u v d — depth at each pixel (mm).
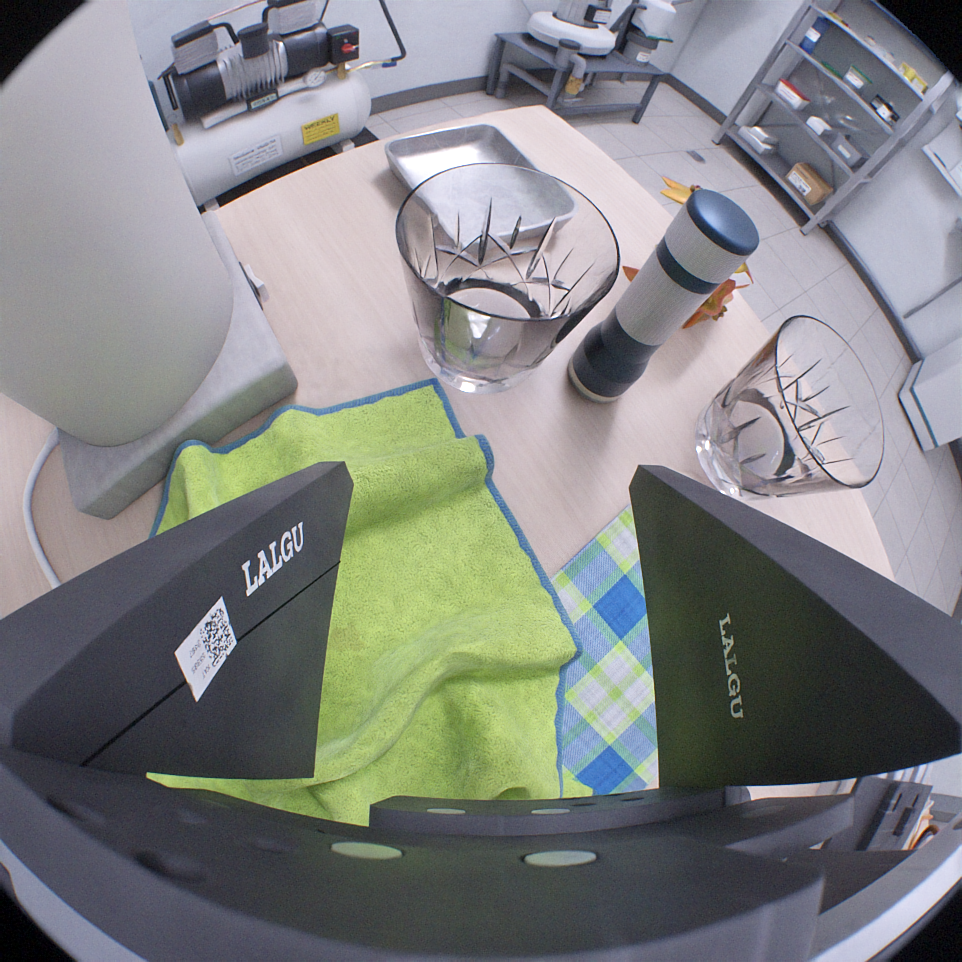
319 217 237
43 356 87
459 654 164
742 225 114
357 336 223
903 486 1393
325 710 179
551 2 1078
